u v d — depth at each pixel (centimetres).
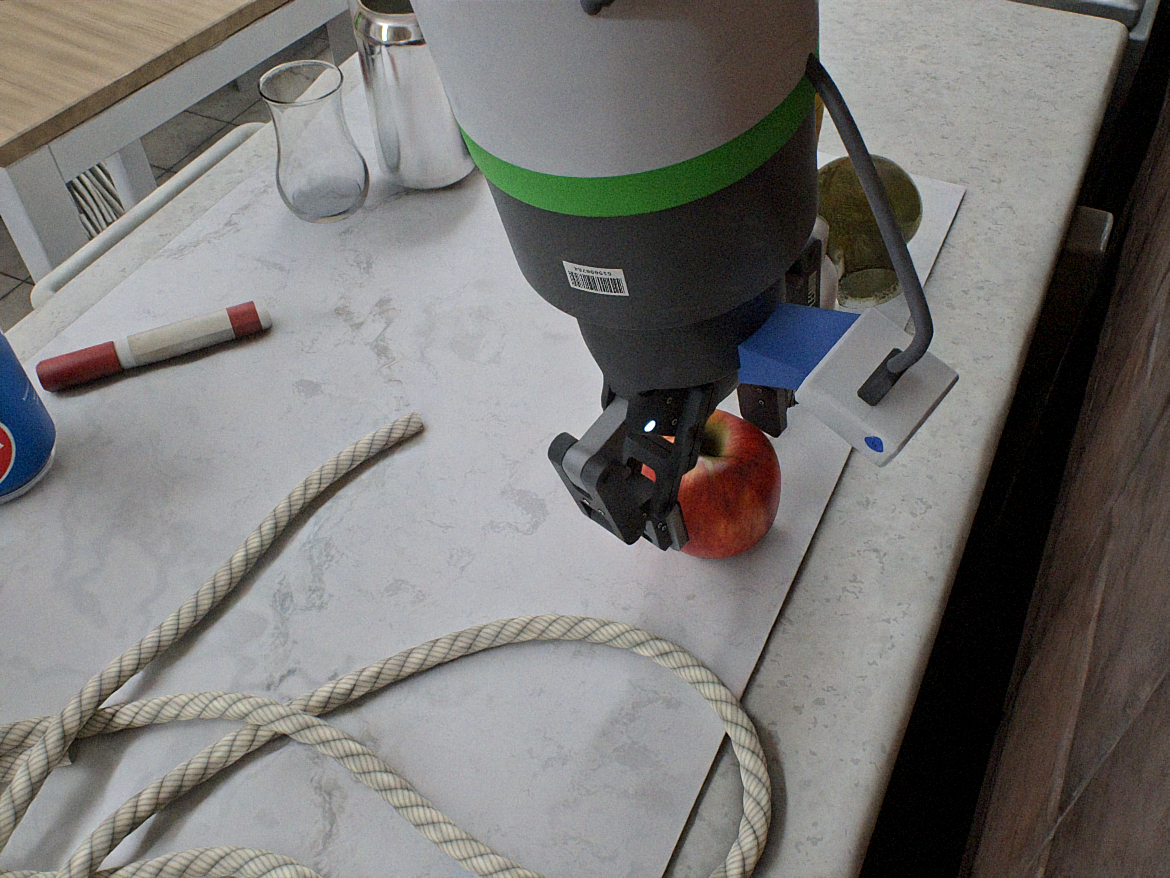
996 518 134.6
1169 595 28.7
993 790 49.8
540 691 46.5
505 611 49.3
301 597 50.1
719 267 30.9
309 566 51.3
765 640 47.9
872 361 33.8
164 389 59.6
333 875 41.4
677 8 23.7
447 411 57.9
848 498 53.6
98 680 45.2
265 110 243.6
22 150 71.6
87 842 40.4
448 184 70.8
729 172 28.1
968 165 72.7
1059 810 33.9
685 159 27.2
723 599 49.4
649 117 25.9
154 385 59.9
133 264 67.7
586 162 27.2
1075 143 74.2
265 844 42.3
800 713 45.8
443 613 49.3
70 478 55.4
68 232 77.0
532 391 58.8
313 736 43.3
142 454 56.4
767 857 41.8
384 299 64.3
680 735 45.0
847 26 86.1
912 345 30.1
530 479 54.6
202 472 55.4
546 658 47.6
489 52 25.2
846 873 41.7
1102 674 34.0
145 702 45.3
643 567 50.7
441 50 26.8
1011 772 46.1
